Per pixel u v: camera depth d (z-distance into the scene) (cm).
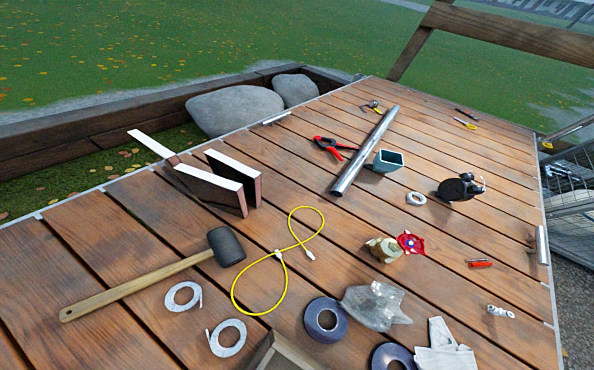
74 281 38.4
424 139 95.7
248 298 40.7
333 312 39.6
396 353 36.8
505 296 49.1
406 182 72.4
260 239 49.6
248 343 36.0
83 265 40.7
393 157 72.6
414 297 45.7
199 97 123.0
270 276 44.1
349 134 88.8
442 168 81.8
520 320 45.7
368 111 107.2
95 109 110.9
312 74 205.3
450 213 65.3
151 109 126.8
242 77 168.3
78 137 108.9
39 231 43.4
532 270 55.3
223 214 52.8
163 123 140.0
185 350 34.1
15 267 38.5
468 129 110.6
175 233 47.5
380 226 57.6
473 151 95.0
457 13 115.5
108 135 119.4
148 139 41.0
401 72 156.4
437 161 84.8
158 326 35.7
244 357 34.6
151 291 39.0
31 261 39.5
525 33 107.3
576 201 95.9
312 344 37.2
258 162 68.1
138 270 41.1
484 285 50.2
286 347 30.7
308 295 42.7
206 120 119.5
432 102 130.7
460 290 48.3
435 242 56.7
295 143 78.5
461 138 102.2
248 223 52.1
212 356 34.1
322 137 80.5
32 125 95.7
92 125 109.6
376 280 47.1
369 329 40.2
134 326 35.3
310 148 77.7
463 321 43.8
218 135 125.0
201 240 47.3
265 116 125.6
